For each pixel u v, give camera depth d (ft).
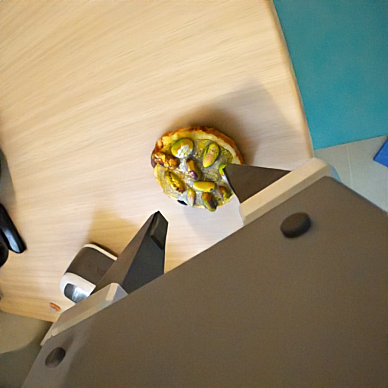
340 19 1.147
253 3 0.469
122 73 0.631
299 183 0.247
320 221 0.176
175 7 0.510
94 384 0.171
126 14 0.542
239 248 0.209
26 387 0.214
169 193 0.772
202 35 0.532
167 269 1.071
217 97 0.606
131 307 0.230
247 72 0.554
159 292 0.224
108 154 0.797
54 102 0.735
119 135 0.745
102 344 0.207
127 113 0.695
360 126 1.428
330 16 1.153
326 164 0.244
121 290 0.314
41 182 0.968
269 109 0.589
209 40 0.535
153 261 0.437
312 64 1.316
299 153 0.632
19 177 0.990
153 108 0.667
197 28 0.526
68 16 0.573
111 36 0.581
